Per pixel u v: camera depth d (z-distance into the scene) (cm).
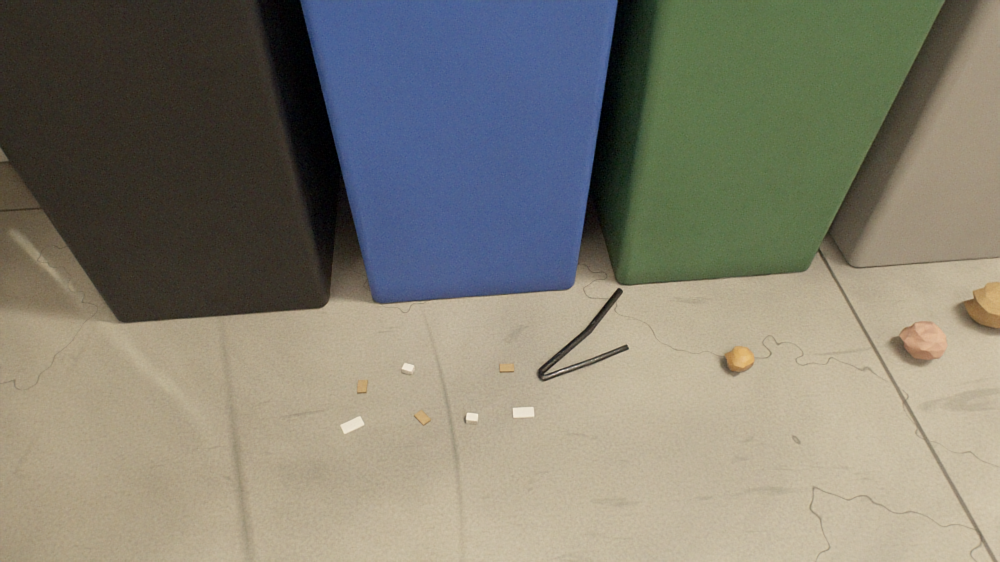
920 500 92.9
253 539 89.3
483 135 92.5
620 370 106.9
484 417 101.3
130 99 83.5
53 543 89.0
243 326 112.5
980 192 110.0
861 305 115.6
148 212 96.4
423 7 78.8
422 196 99.2
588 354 108.9
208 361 107.9
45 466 96.1
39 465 96.2
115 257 101.9
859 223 116.9
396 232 103.8
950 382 105.5
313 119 110.1
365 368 107.0
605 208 121.7
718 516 91.4
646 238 110.1
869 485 94.3
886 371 106.8
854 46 88.1
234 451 97.6
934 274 120.3
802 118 95.7
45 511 91.8
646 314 114.3
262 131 88.6
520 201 101.8
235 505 92.4
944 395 103.9
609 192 117.4
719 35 85.1
